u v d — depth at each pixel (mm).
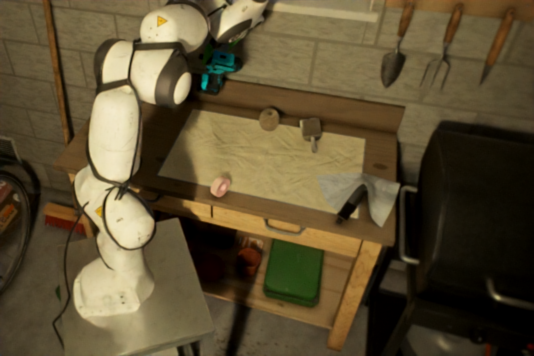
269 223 1655
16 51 2204
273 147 1782
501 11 1427
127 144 963
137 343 1208
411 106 1751
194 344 2109
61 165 1745
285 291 2003
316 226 1515
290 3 1630
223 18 1244
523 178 1299
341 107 1823
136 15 1872
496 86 1603
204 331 1230
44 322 2208
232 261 2217
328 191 1608
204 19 1074
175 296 1303
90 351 1196
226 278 2150
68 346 1207
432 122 1766
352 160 1717
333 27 1649
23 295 2317
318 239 1628
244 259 2178
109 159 973
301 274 2059
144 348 1201
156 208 1815
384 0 1536
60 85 2121
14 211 2630
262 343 2103
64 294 1318
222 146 1795
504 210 1232
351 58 1702
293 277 2049
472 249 1234
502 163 1352
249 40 1785
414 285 1447
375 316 2076
